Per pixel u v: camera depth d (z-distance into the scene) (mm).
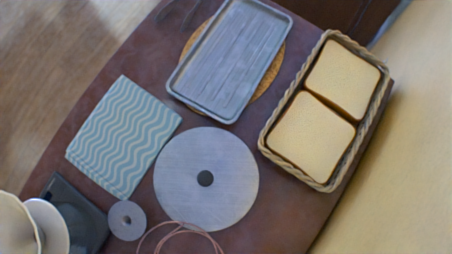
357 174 494
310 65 514
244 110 502
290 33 534
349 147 467
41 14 1561
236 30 526
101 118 496
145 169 478
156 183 464
